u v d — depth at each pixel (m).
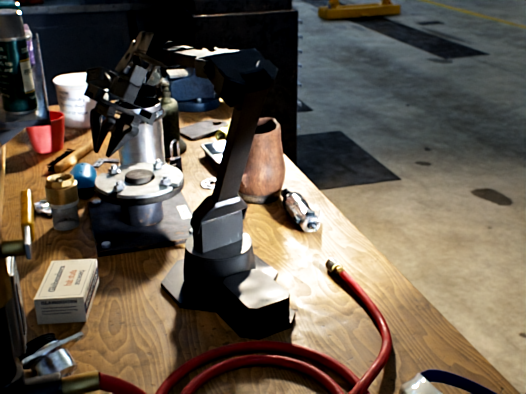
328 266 1.330
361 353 1.109
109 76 1.356
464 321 2.703
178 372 1.047
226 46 3.342
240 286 1.191
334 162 4.243
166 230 1.483
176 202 1.615
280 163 1.613
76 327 1.184
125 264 1.376
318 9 8.881
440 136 4.673
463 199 3.738
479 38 7.513
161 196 1.437
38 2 4.288
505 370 2.440
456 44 7.276
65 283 1.217
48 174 1.810
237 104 1.062
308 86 5.883
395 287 1.288
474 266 3.086
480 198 3.748
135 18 4.454
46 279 1.231
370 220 3.512
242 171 1.178
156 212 1.505
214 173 1.809
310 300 1.249
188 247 1.263
